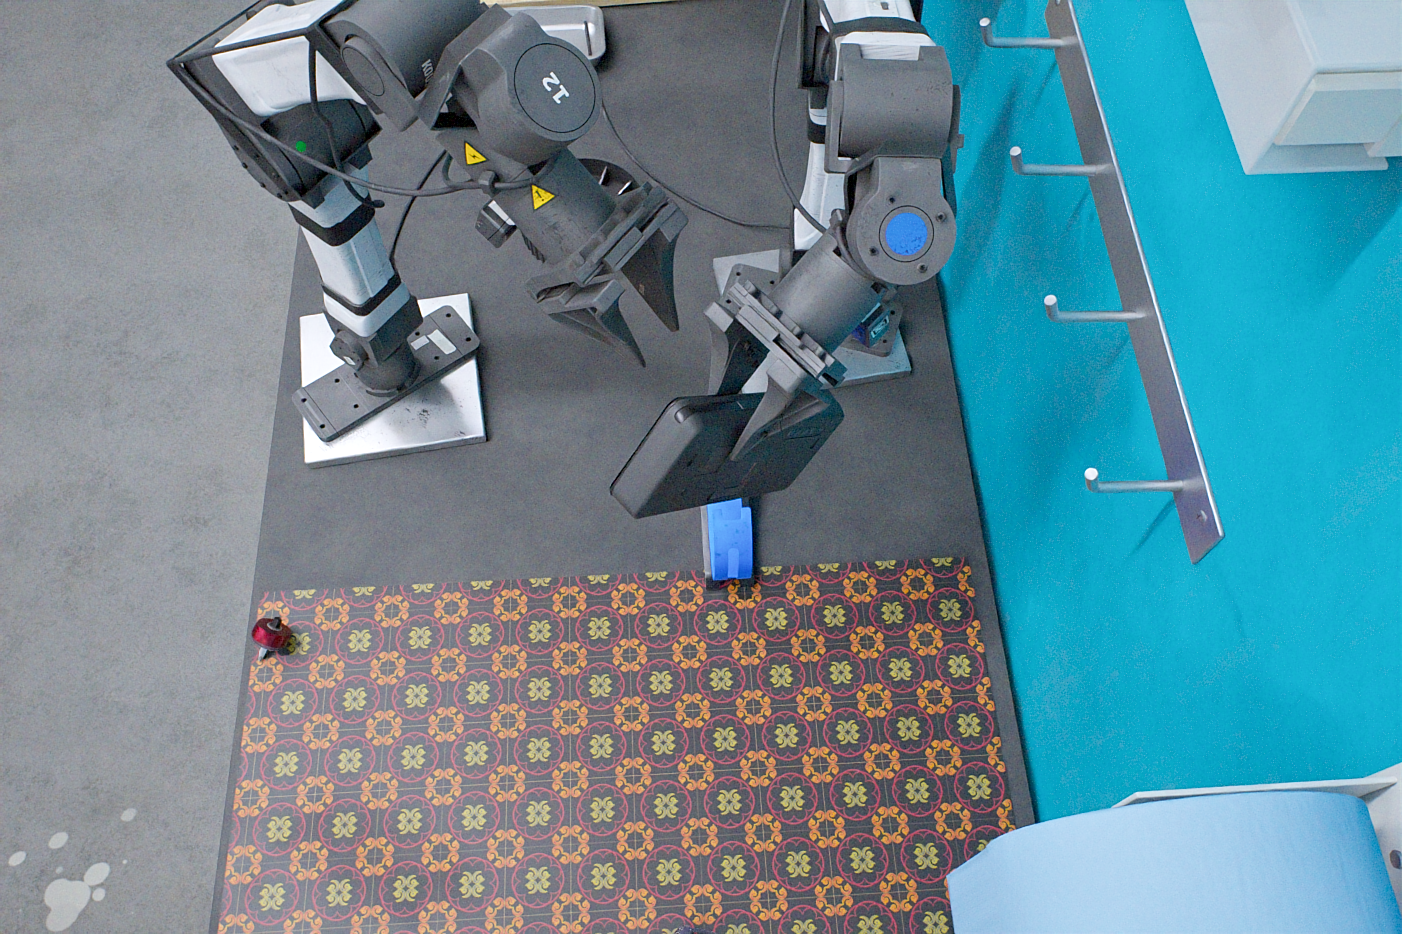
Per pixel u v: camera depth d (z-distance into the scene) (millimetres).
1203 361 703
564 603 1126
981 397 1195
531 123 611
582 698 1084
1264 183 624
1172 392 739
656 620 1120
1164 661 780
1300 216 591
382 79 648
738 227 1345
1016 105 1037
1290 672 621
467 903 999
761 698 1087
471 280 1302
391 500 1176
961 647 1114
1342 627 571
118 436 2221
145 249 2424
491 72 613
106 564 2101
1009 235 1075
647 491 757
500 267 1312
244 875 1006
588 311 761
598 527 1167
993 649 1117
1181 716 757
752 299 702
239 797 1036
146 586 2084
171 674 2011
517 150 641
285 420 1216
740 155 1395
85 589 2079
